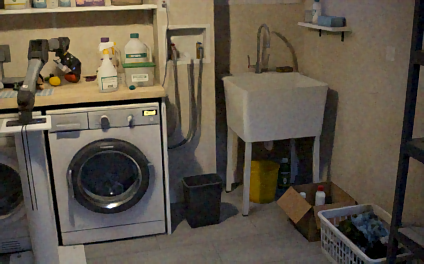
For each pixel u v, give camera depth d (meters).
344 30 2.794
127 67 2.624
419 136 2.298
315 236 2.768
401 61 2.380
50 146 2.538
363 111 2.772
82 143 2.578
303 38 3.440
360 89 2.781
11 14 2.898
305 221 2.802
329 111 3.178
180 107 3.126
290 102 2.908
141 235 2.836
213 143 3.262
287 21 3.371
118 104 2.588
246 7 3.265
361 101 2.783
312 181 3.499
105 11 3.037
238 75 3.280
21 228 2.630
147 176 2.684
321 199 2.950
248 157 2.979
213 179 3.044
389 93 2.507
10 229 2.616
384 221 2.656
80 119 2.533
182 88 3.092
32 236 2.415
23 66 3.007
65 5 2.860
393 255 1.978
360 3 2.688
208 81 3.123
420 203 2.333
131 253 2.683
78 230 2.726
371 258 2.322
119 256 2.653
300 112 2.951
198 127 3.200
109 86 2.560
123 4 2.870
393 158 2.525
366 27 2.655
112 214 2.746
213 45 3.060
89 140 2.583
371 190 2.762
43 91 2.604
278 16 3.343
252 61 3.392
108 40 2.924
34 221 2.378
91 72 3.129
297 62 3.484
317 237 2.774
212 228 2.952
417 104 2.291
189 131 3.116
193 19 2.978
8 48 2.947
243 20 3.287
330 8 3.028
